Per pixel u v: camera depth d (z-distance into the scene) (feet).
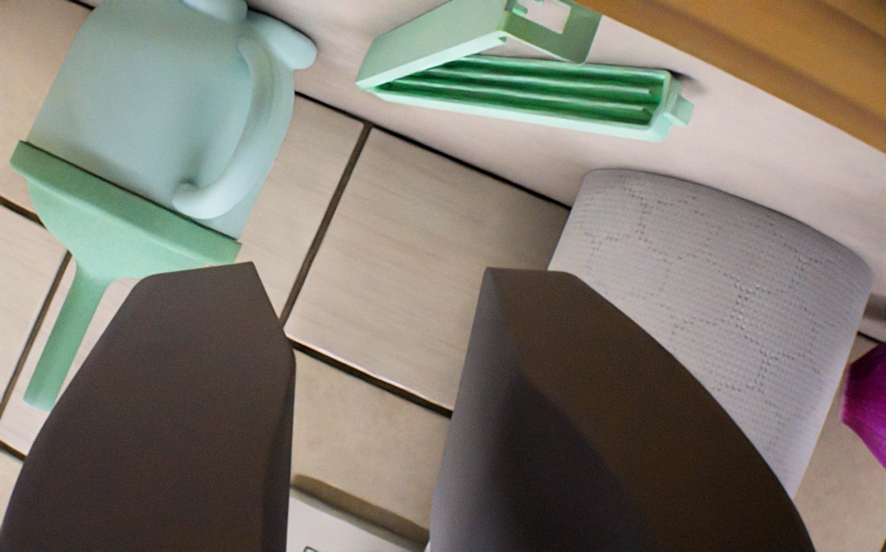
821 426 0.810
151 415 0.283
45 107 0.914
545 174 1.102
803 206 0.734
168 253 0.890
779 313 0.768
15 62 1.359
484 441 0.360
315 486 1.184
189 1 0.884
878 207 0.639
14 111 1.343
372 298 1.228
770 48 0.369
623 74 0.628
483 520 0.356
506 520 0.336
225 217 0.909
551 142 0.934
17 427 1.244
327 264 1.244
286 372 0.306
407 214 1.246
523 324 0.343
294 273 1.245
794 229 0.779
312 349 1.235
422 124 1.142
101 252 0.886
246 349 0.320
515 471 0.324
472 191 1.243
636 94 0.612
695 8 0.370
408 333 1.213
